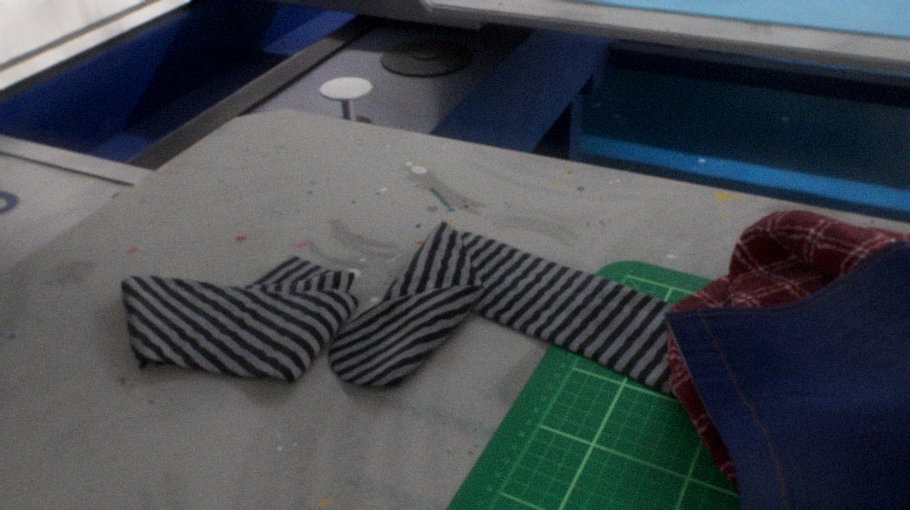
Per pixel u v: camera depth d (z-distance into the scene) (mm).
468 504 403
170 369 492
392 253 584
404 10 1173
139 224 625
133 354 504
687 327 455
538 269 559
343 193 654
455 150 708
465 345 501
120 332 521
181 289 547
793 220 499
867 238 473
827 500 363
